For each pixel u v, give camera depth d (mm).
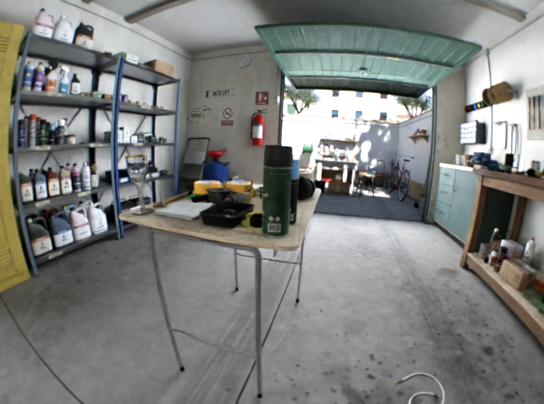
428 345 877
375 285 1503
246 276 1596
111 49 1830
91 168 1745
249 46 3128
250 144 3401
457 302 1185
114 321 919
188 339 932
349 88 3508
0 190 754
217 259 1817
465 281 1423
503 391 449
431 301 1247
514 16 1023
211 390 670
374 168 6796
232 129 3423
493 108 1898
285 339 1007
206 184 895
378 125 6517
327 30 1796
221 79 3320
